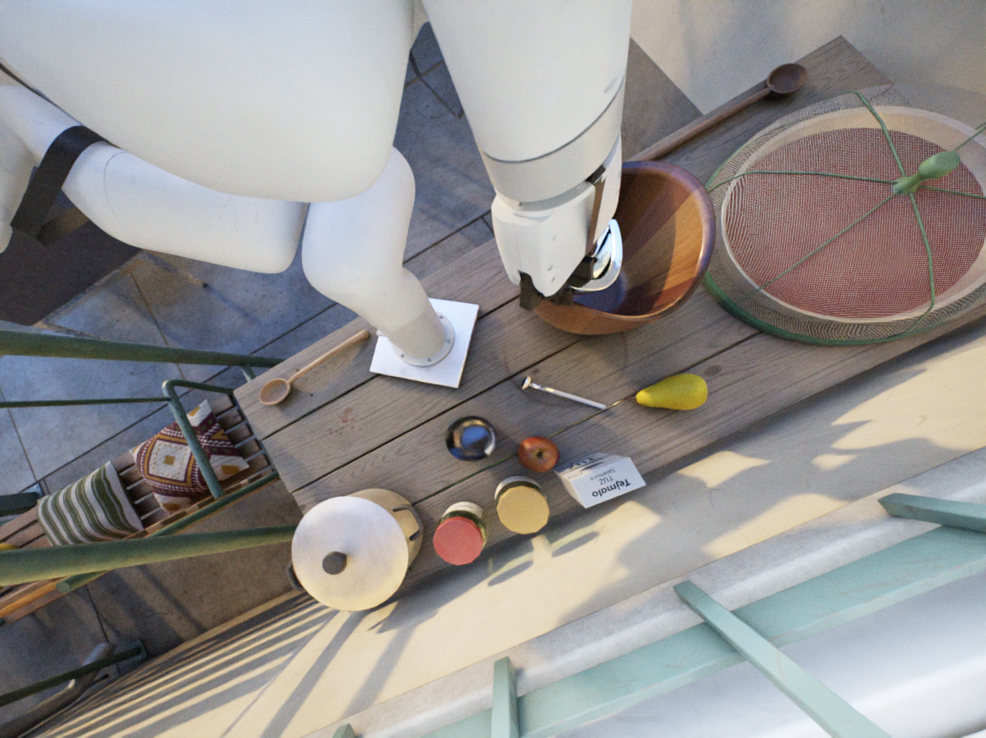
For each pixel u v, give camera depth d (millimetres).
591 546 407
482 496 551
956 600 159
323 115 102
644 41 838
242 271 1538
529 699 181
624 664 173
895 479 260
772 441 445
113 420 1598
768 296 469
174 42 87
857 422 380
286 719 364
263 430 628
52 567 362
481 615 375
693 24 728
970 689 133
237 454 964
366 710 248
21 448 1681
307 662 498
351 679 380
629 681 162
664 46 804
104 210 252
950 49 479
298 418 620
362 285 284
